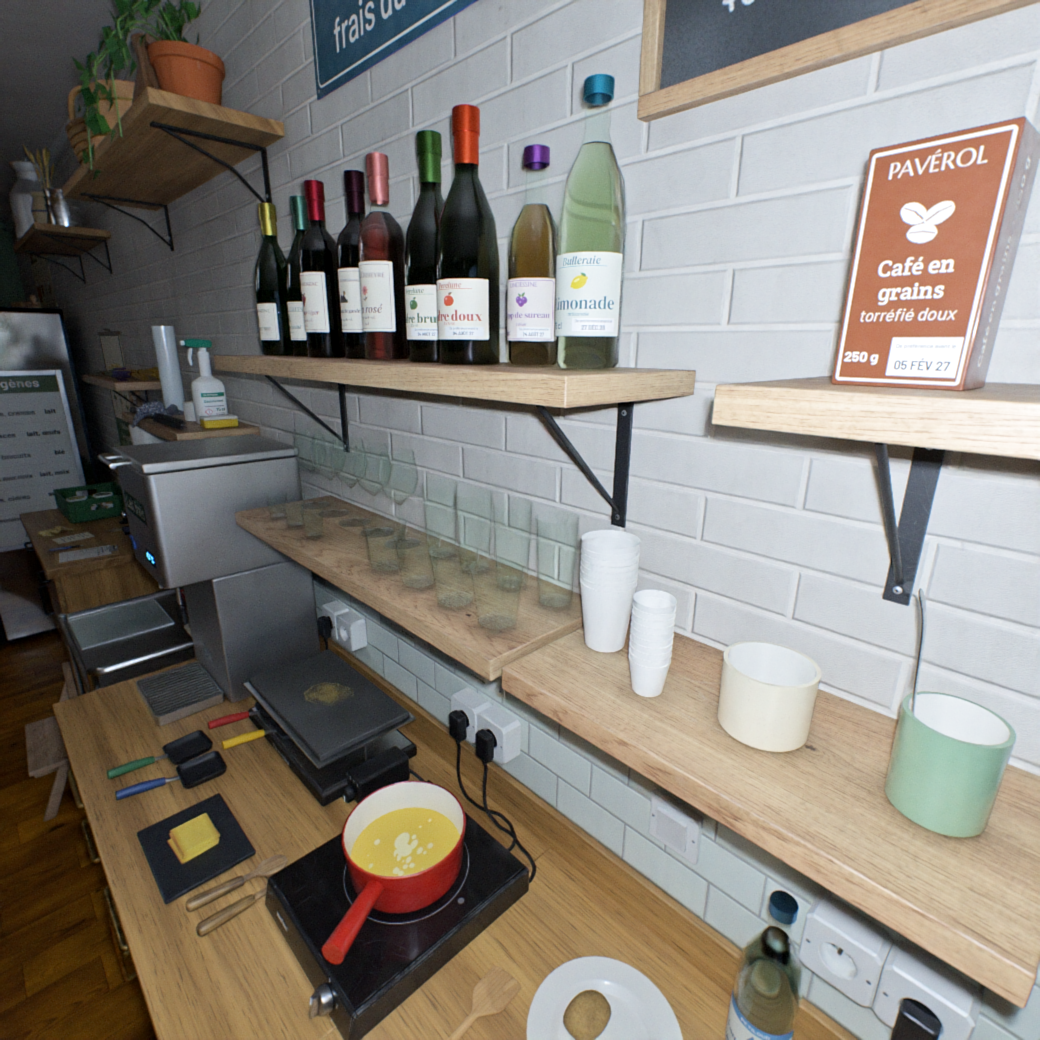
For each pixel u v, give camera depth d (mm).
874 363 424
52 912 1926
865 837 465
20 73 2200
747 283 639
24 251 2994
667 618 614
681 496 753
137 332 2601
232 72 1428
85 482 3663
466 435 1050
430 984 854
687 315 697
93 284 3064
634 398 623
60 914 1920
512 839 1106
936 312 391
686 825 832
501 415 971
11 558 3492
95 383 2401
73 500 3246
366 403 1281
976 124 481
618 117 711
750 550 699
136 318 2565
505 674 703
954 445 338
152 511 1271
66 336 3442
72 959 1781
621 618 723
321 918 882
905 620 593
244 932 927
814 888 725
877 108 526
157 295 2264
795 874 740
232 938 918
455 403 1054
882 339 418
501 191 872
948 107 491
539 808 1086
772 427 412
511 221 869
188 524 1322
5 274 5127
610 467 827
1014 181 355
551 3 746
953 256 378
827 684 664
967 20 464
